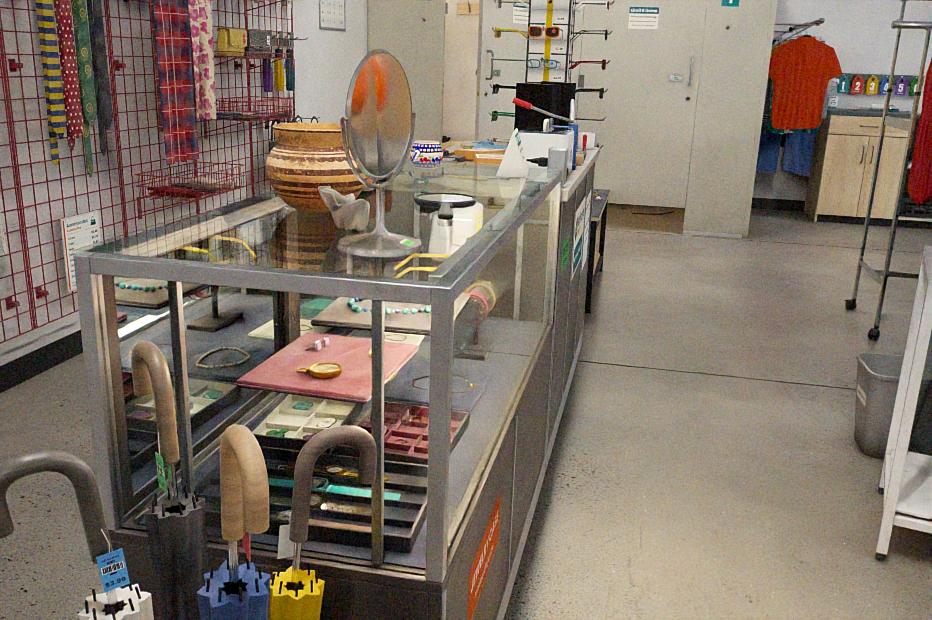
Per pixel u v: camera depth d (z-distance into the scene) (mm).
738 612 1989
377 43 6555
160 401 1000
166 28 3558
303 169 1355
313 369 1237
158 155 3943
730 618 1966
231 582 854
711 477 2639
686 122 6227
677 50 6107
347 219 1257
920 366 2061
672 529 2335
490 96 5827
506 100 5969
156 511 1031
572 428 2958
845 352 3857
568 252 2539
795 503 2498
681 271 5274
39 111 3112
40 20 2951
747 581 2110
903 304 4692
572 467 2673
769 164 7154
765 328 4173
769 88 6694
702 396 3285
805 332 4131
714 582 2102
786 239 6379
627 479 2608
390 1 6447
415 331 1461
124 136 3677
